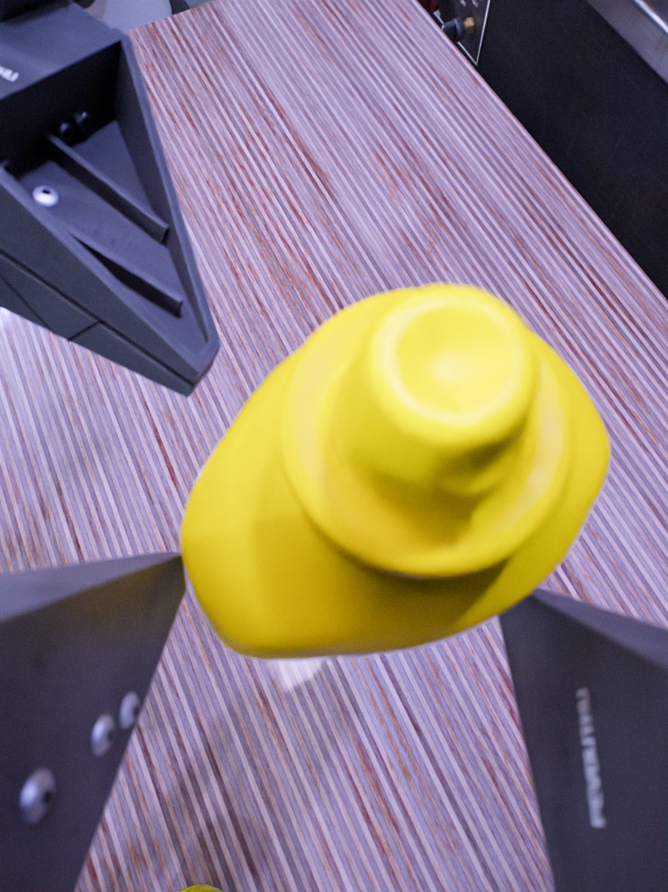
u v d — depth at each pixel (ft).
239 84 2.334
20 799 0.222
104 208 0.524
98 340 0.508
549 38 2.425
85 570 0.315
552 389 0.263
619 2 1.978
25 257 0.469
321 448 0.257
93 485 1.745
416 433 0.192
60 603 0.242
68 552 1.675
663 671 0.216
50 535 1.694
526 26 2.518
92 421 1.820
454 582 0.287
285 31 2.441
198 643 1.579
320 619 0.314
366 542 0.246
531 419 0.258
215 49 2.412
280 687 1.535
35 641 0.224
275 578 0.319
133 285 0.493
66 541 1.687
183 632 1.590
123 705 0.327
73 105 0.523
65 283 0.471
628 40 2.009
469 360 0.202
